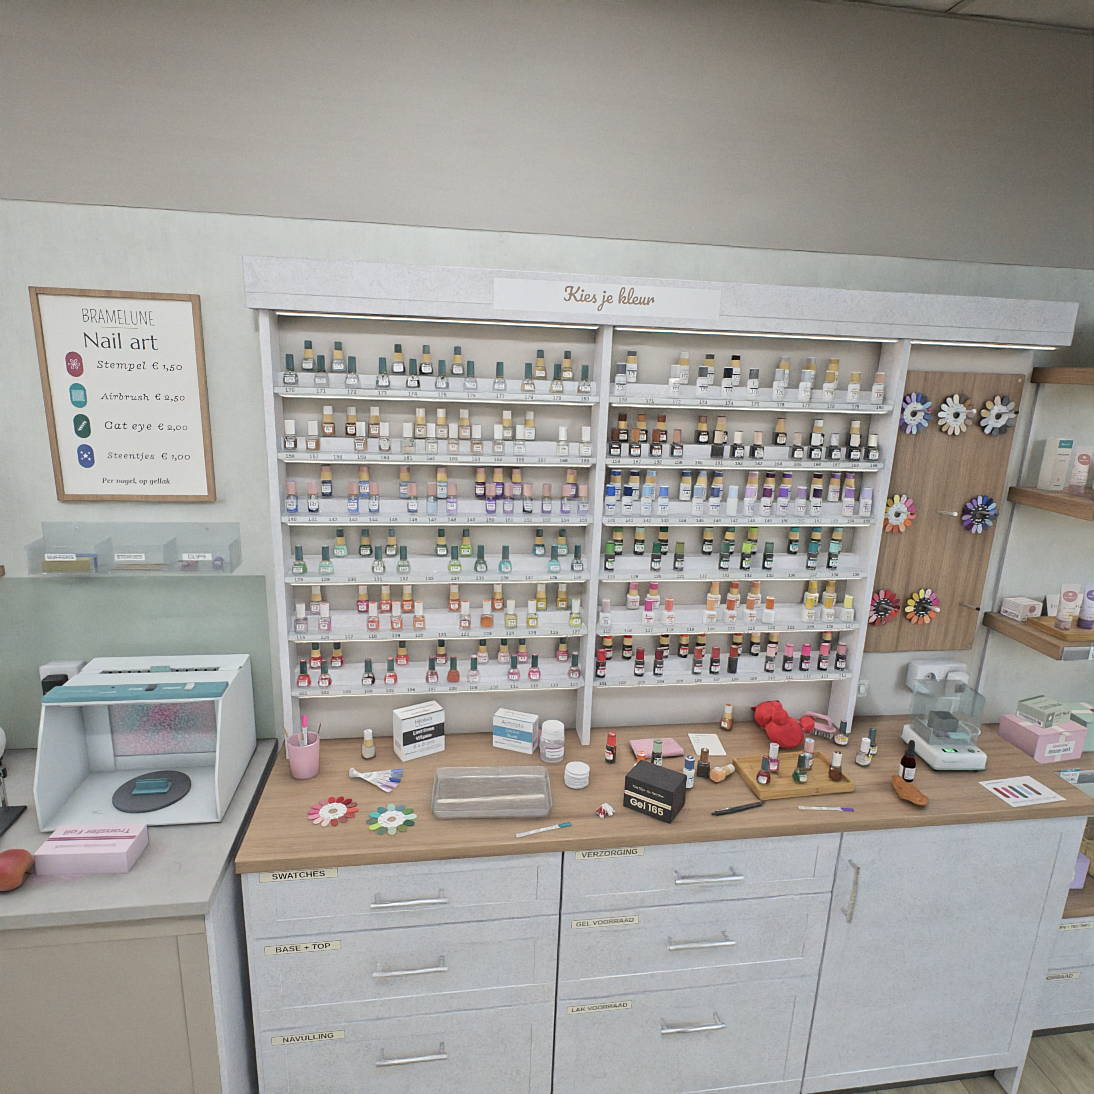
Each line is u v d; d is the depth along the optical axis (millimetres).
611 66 1527
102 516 1607
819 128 1622
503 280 1488
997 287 1785
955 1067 1819
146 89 1414
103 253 1478
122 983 1295
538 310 1513
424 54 1470
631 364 1644
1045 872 1700
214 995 1330
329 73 1454
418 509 1651
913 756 1689
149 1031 1329
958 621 1981
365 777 1619
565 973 1559
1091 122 1712
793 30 1563
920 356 1779
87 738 1579
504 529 1732
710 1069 1699
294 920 1426
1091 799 1660
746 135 1603
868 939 1669
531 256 1603
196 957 1301
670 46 1534
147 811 1468
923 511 1879
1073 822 1669
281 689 1771
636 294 1535
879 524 1782
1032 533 1980
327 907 1433
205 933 1292
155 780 1533
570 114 1539
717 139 1596
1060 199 1748
